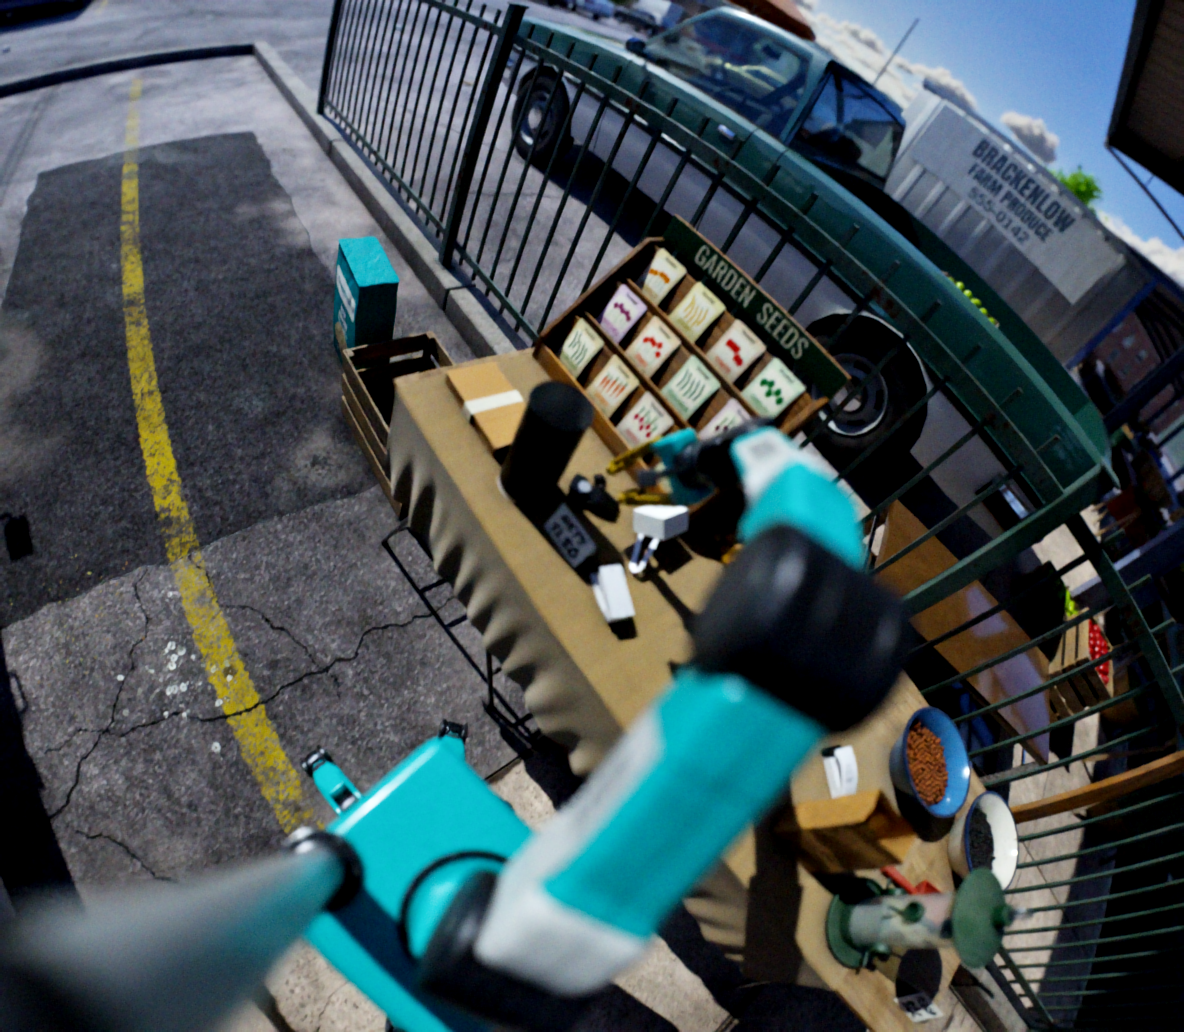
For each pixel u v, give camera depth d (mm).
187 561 1235
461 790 526
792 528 253
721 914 721
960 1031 1144
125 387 1399
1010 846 771
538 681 874
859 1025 1116
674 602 882
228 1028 68
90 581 1063
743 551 291
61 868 656
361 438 1627
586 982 252
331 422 1687
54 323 1362
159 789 902
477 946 273
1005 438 890
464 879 361
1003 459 2008
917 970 619
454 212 1993
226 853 900
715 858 250
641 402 980
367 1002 829
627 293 1003
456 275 2206
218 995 70
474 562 889
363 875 434
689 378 958
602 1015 989
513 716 1398
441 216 2117
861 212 2112
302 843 422
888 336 2332
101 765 852
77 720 872
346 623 1353
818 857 644
